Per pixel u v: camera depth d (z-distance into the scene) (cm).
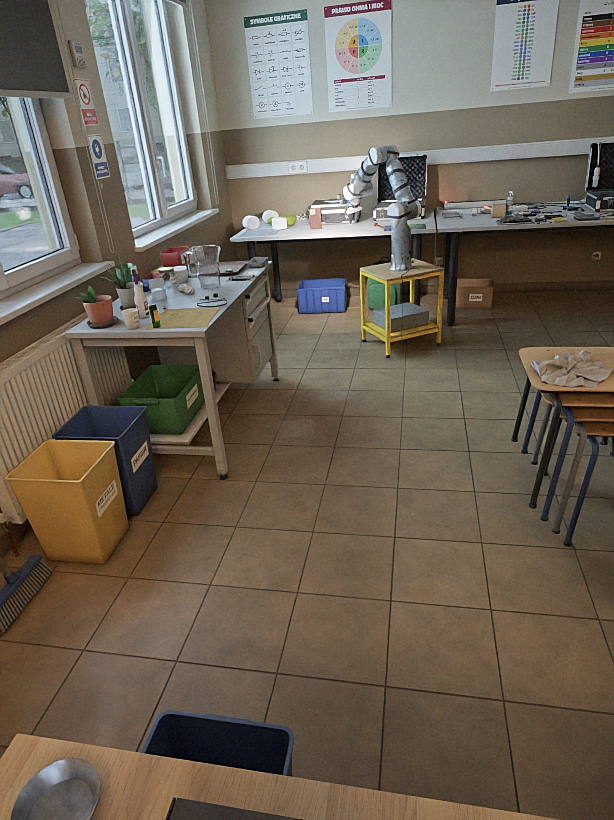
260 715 158.8
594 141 419.9
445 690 161.0
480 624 180.4
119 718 161.5
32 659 182.4
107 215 302.1
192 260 391.7
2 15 221.4
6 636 191.8
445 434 286.1
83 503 203.6
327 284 494.8
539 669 164.5
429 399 321.7
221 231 477.2
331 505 241.7
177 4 378.3
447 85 425.5
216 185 449.1
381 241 489.4
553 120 423.1
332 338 422.3
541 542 211.2
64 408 252.0
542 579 195.0
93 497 208.0
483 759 143.3
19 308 229.6
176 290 288.4
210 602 198.0
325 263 508.1
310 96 446.2
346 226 423.8
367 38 420.7
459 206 453.5
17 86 230.4
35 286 261.0
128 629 190.2
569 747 144.2
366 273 378.6
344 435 293.4
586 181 416.1
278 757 121.8
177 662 177.1
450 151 441.3
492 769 141.0
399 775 141.5
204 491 258.6
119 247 314.8
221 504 248.7
